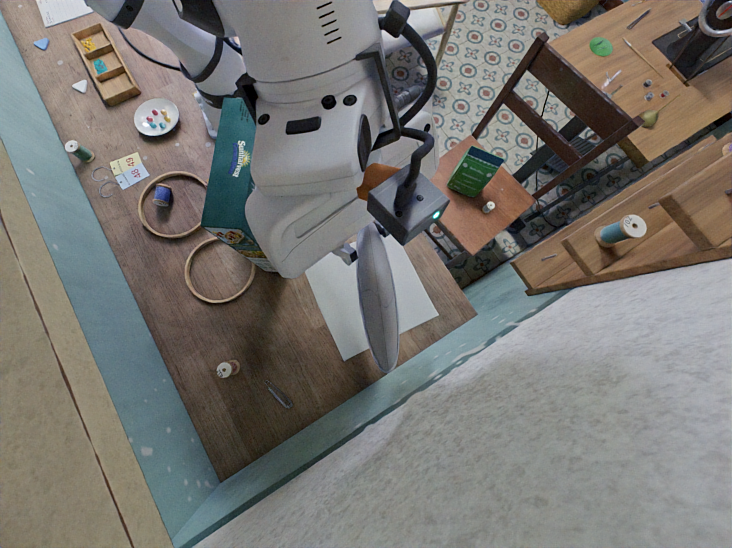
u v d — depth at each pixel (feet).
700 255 0.908
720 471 0.376
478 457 0.673
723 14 2.649
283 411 2.002
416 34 0.534
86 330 1.604
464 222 3.841
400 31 0.525
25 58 2.525
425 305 2.180
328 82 0.522
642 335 0.748
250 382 2.034
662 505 0.378
